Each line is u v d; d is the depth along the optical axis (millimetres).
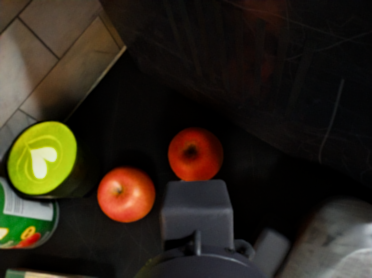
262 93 264
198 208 132
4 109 353
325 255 226
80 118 442
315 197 348
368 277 214
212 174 347
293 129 287
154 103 428
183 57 300
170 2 230
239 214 357
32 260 383
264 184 363
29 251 388
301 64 197
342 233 229
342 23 150
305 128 270
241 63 242
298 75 209
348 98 197
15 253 391
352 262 219
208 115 407
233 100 316
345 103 204
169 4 233
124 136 419
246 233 349
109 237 376
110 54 452
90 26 395
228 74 273
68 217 394
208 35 237
